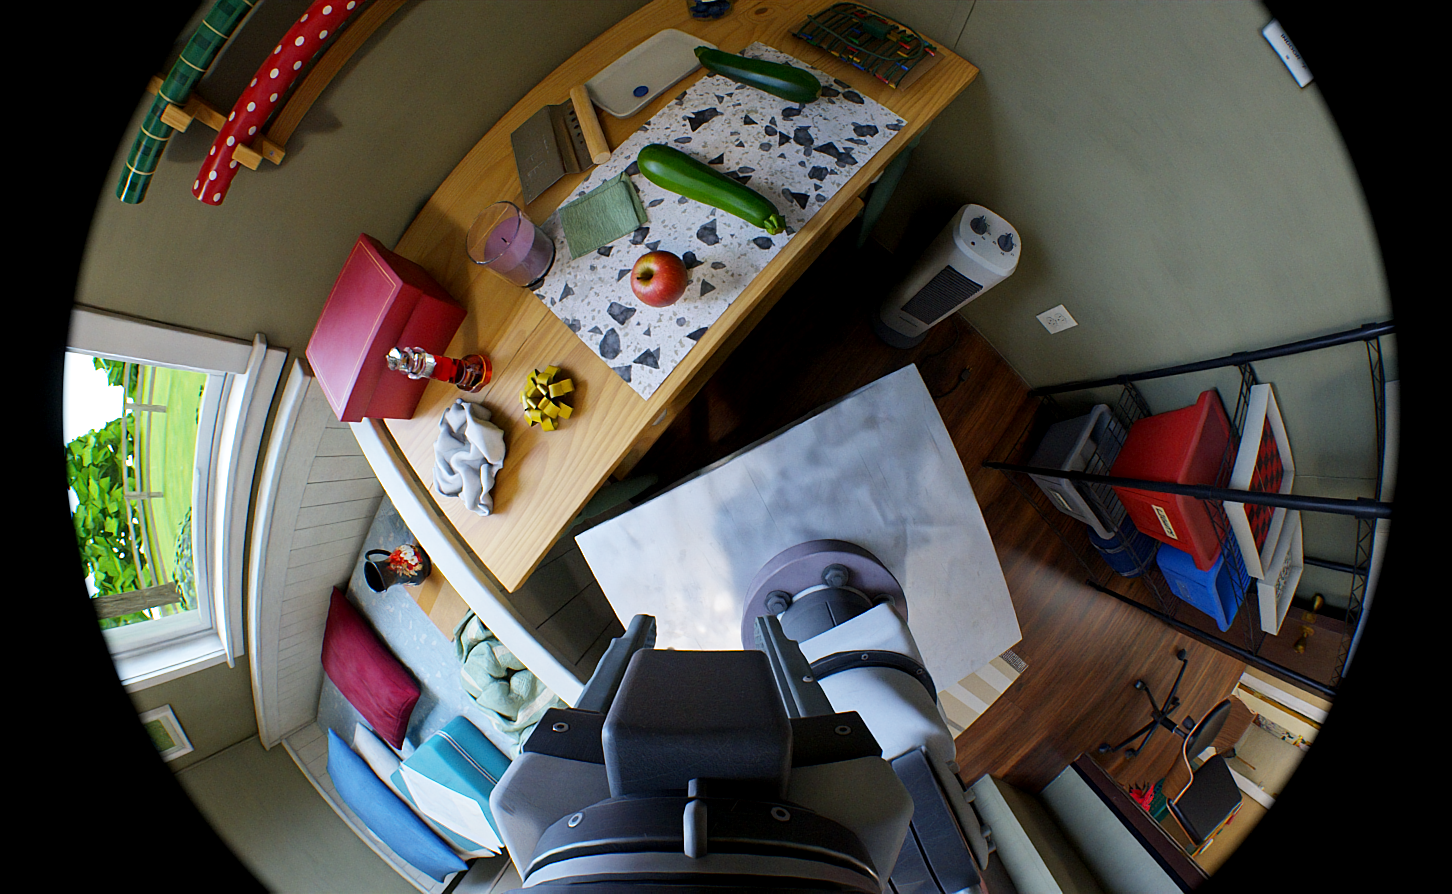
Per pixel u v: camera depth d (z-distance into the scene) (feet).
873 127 1.409
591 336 1.445
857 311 3.854
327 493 1.820
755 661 0.248
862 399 1.315
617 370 1.429
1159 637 3.155
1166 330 1.590
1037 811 2.655
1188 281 1.215
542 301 1.473
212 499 1.035
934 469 1.280
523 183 1.505
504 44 1.236
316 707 2.457
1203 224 0.908
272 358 1.161
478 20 1.014
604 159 1.465
